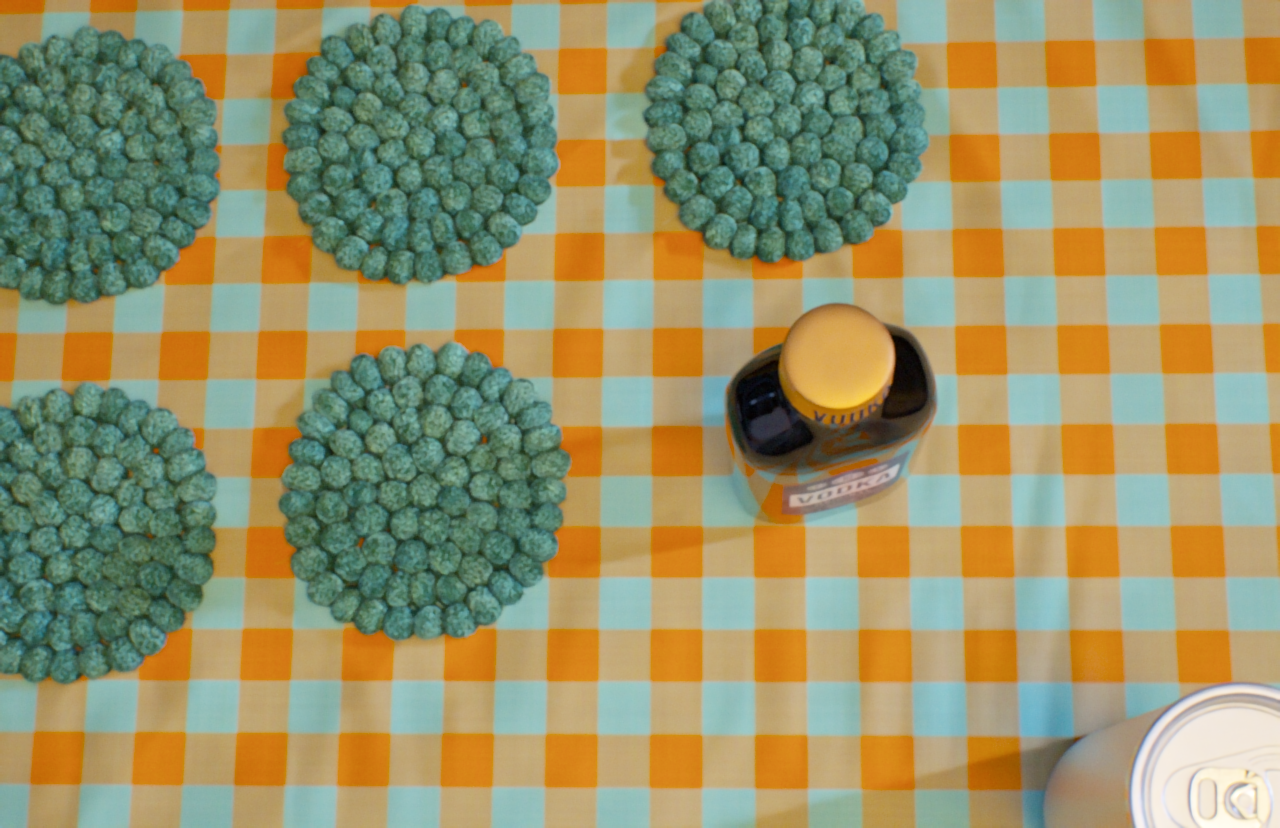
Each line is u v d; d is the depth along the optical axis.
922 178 0.680
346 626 0.657
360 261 0.678
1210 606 0.641
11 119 0.697
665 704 0.644
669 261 0.679
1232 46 0.684
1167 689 0.636
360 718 0.649
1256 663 0.636
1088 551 0.648
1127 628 0.641
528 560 0.648
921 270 0.673
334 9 0.708
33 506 0.661
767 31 0.685
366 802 0.643
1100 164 0.677
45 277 0.686
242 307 0.684
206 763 0.649
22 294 0.683
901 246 0.675
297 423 0.664
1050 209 0.675
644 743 0.642
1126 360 0.661
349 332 0.680
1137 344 0.662
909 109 0.676
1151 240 0.670
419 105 0.686
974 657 0.642
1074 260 0.670
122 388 0.680
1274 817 0.478
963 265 0.672
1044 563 0.647
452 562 0.649
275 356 0.679
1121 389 0.659
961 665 0.642
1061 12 0.691
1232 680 0.635
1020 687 0.639
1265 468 0.650
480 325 0.678
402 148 0.684
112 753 0.652
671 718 0.643
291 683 0.653
